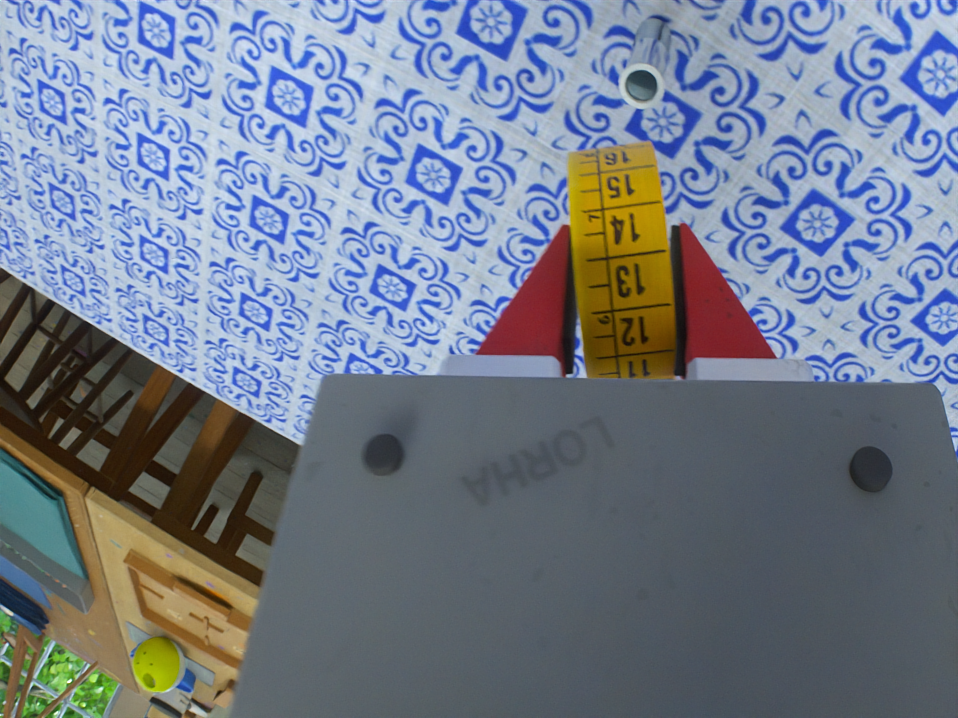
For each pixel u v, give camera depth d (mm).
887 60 259
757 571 85
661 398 102
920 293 326
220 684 1579
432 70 337
